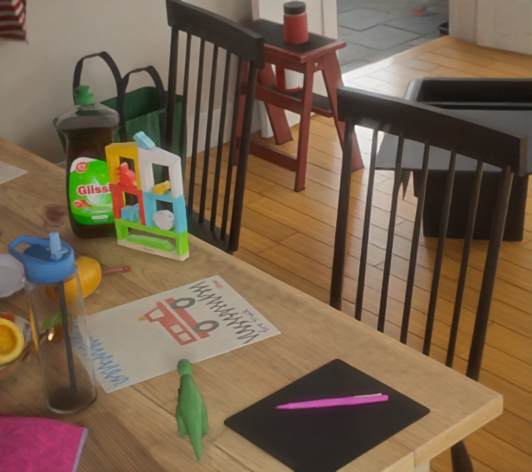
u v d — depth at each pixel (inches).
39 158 95.93
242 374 66.31
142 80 162.22
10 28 145.87
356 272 137.31
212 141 173.01
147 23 159.84
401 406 62.50
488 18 201.61
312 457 59.16
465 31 208.57
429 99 142.44
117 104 144.76
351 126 86.72
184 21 108.71
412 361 66.39
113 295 75.21
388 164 116.52
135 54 160.13
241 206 104.56
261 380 65.66
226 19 103.18
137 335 70.64
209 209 154.80
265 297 73.75
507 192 78.12
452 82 140.91
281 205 154.50
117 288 75.99
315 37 154.92
